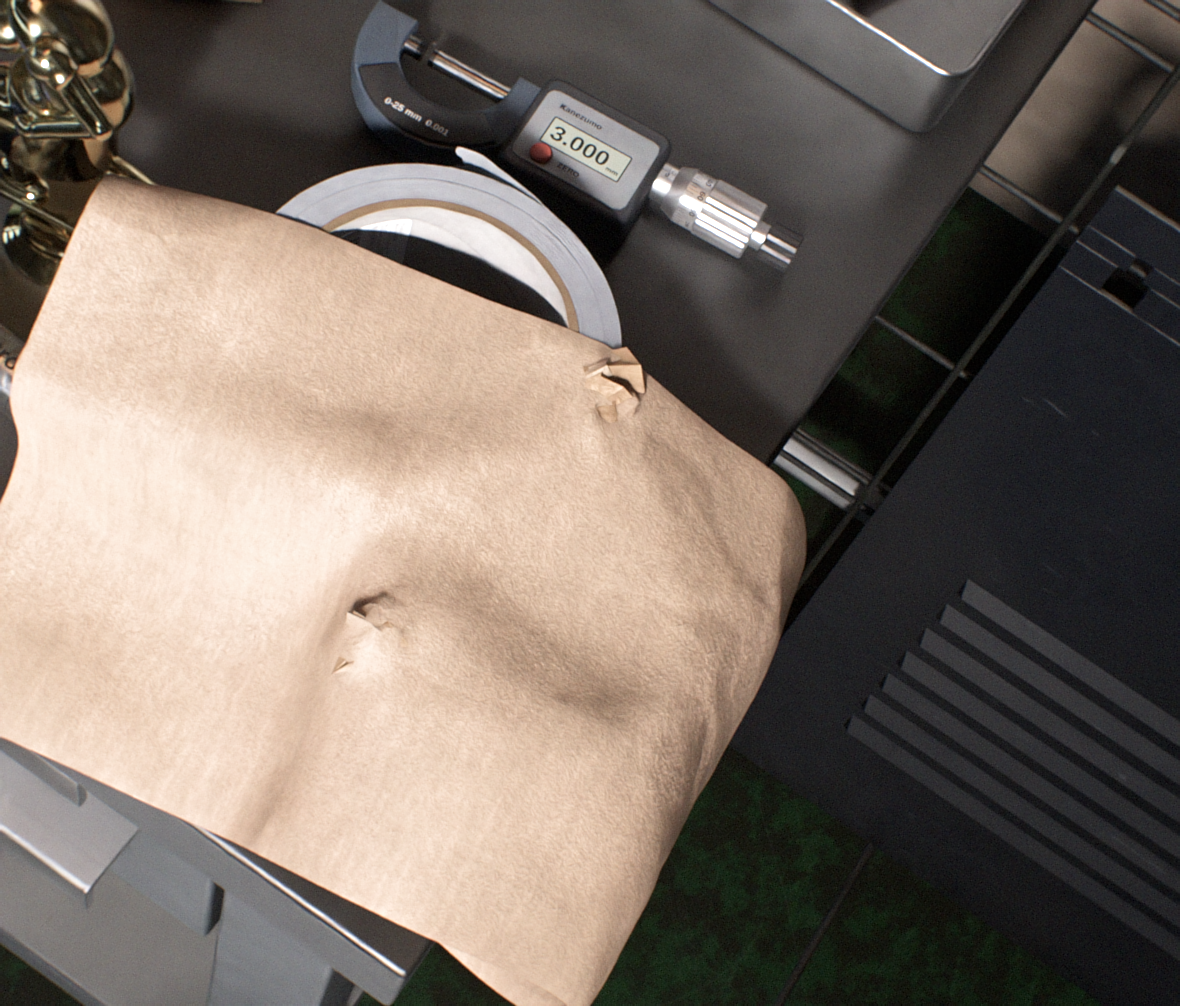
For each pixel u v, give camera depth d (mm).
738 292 631
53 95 510
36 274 579
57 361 526
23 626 532
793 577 581
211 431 521
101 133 505
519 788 494
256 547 525
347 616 505
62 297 530
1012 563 1191
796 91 672
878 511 1220
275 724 519
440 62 631
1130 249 1007
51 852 692
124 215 537
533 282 574
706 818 1428
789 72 675
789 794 1449
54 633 532
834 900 1421
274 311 537
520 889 485
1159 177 1594
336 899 519
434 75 644
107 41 505
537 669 513
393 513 520
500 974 500
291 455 519
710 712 536
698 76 666
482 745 496
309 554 522
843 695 1352
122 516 538
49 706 523
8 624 532
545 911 483
